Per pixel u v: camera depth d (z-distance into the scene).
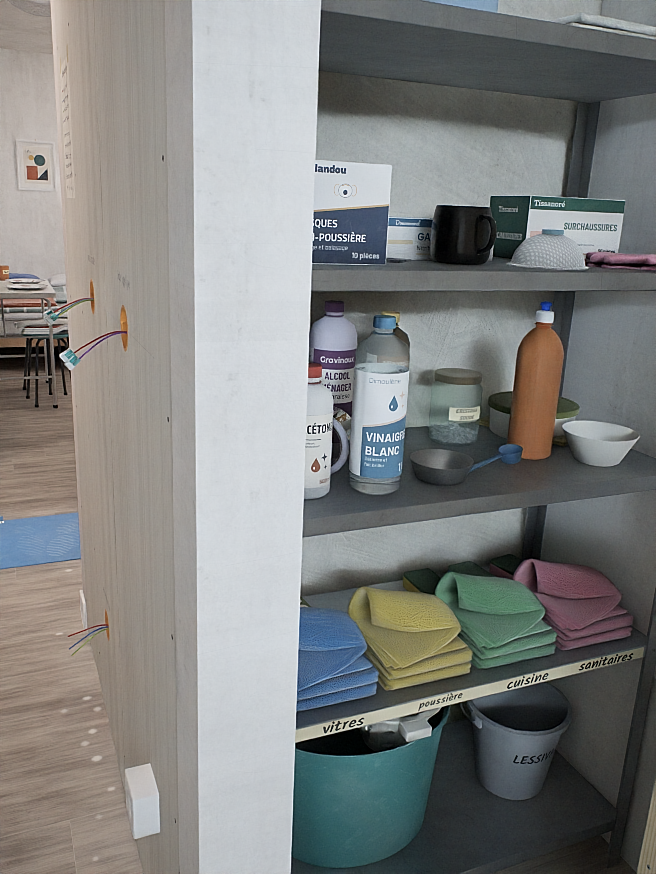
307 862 1.398
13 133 6.949
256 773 0.956
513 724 1.695
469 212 1.136
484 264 1.200
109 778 1.754
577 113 1.488
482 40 0.996
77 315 1.893
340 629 1.264
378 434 1.126
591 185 1.536
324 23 0.941
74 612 2.448
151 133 0.895
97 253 1.441
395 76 1.290
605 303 1.525
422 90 1.380
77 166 1.645
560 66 1.144
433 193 1.445
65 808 1.663
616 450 1.313
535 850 1.465
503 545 1.760
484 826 1.507
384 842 1.401
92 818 1.639
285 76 0.735
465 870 1.404
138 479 1.183
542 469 1.313
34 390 5.208
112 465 1.469
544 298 1.613
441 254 1.164
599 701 1.626
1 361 6.063
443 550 1.695
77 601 2.516
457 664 1.302
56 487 3.492
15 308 5.651
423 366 1.542
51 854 1.545
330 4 0.882
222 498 0.833
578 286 1.133
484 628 1.354
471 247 1.148
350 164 1.028
